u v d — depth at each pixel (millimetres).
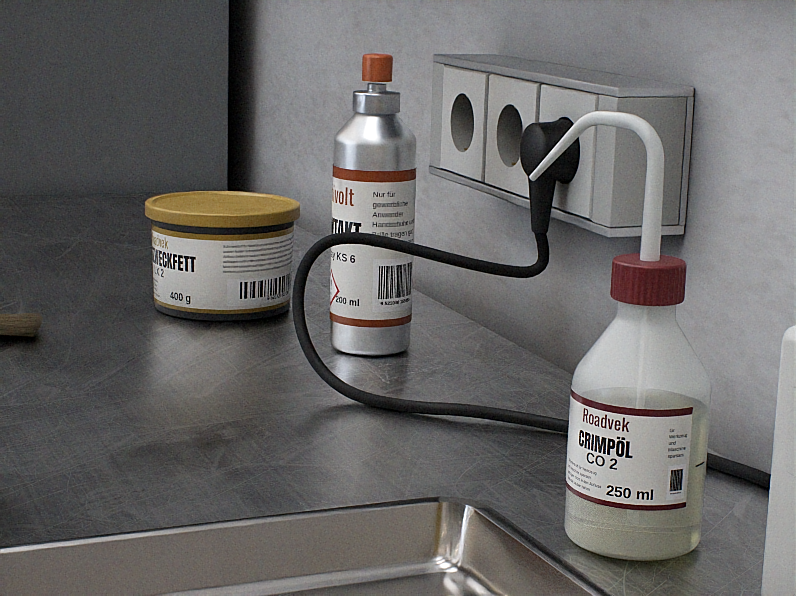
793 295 832
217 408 901
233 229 1092
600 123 694
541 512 749
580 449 693
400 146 1000
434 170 1139
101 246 1367
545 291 1098
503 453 836
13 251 1334
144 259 1317
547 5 1074
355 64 1423
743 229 872
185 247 1098
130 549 618
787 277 836
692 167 916
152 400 913
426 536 668
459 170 1096
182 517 728
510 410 884
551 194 947
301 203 1586
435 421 889
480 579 651
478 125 1063
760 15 847
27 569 603
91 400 909
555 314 1085
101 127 1657
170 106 1679
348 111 1446
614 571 680
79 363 988
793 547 560
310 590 644
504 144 1039
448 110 1108
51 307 1135
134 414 885
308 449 832
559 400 938
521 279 1132
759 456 868
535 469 811
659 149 678
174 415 885
